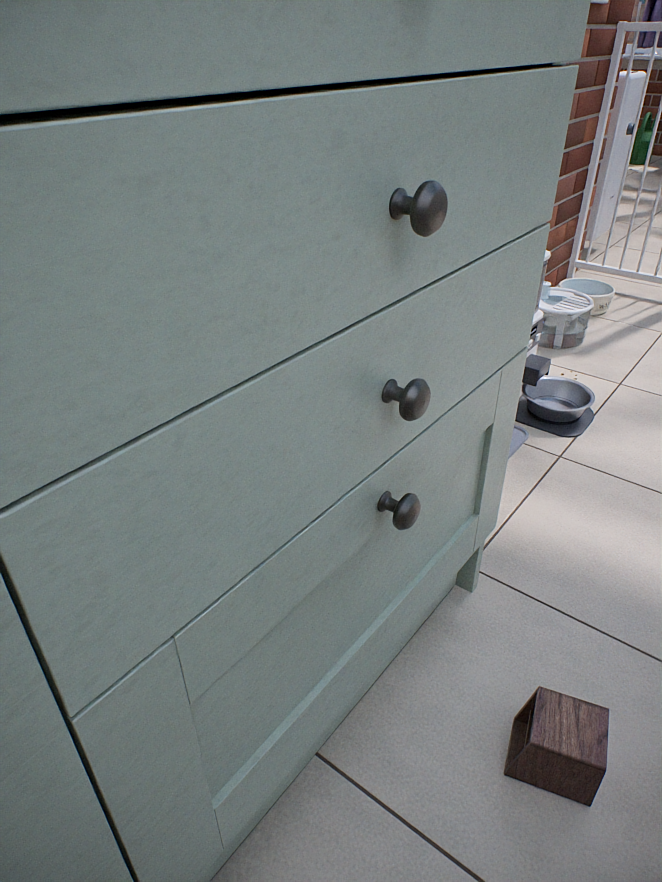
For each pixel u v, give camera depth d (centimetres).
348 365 42.9
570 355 168.5
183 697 40.7
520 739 76.6
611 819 69.5
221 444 35.2
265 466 39.2
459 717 79.8
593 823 69.1
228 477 36.7
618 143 216.5
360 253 39.6
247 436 36.8
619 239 261.6
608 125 199.9
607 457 128.3
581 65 166.9
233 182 29.5
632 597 96.6
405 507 52.4
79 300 25.2
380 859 66.2
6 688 28.9
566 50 53.5
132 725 37.4
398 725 78.9
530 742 68.7
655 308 196.8
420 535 67.5
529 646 89.0
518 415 141.4
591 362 165.0
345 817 69.7
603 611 94.3
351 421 45.8
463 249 50.8
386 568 63.0
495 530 109.7
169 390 30.7
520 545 106.5
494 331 62.3
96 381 27.2
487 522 83.7
